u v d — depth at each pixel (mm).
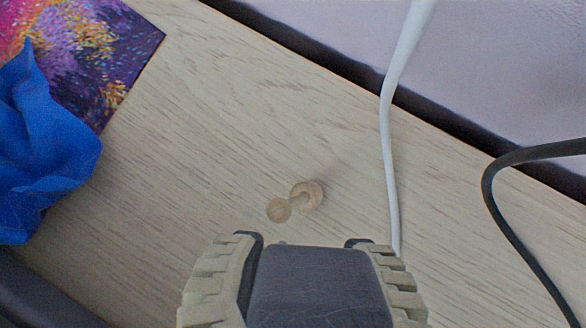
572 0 107
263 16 327
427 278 274
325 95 286
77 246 322
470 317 269
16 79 324
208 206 302
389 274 143
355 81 381
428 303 274
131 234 313
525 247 263
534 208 262
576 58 133
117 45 312
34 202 292
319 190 273
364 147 281
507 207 265
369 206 281
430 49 196
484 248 268
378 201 280
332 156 285
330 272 72
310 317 61
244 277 140
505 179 265
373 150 280
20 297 286
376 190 280
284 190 292
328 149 286
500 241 266
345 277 71
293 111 290
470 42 164
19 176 302
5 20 329
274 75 292
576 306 258
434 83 247
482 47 163
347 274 72
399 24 187
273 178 293
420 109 343
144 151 311
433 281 273
